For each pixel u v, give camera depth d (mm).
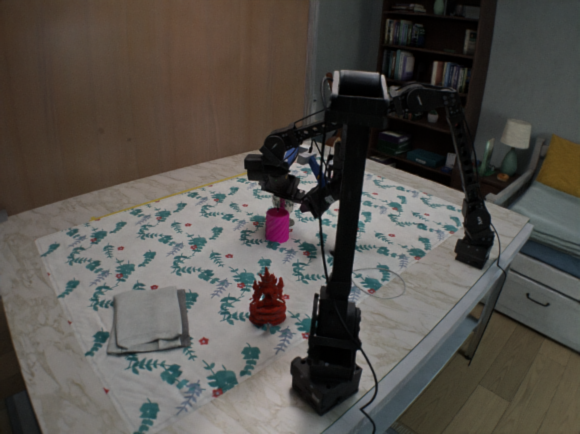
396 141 3122
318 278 1016
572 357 1728
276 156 1025
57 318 797
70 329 772
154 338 763
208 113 1707
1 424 1217
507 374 1663
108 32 1250
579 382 1569
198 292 935
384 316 890
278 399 668
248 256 1094
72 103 1258
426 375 1407
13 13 982
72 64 1202
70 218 1234
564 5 2071
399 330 847
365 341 814
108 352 725
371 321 873
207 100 1677
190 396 656
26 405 1321
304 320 867
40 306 824
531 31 2305
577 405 1445
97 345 741
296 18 1846
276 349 782
